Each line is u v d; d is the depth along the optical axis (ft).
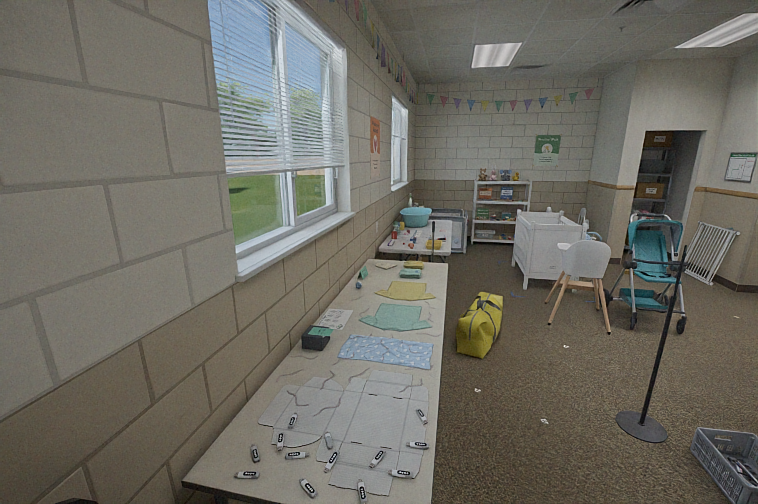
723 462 5.698
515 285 15.213
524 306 13.082
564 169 20.950
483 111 21.034
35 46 2.076
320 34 7.255
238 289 4.339
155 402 3.150
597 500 5.629
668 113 15.857
